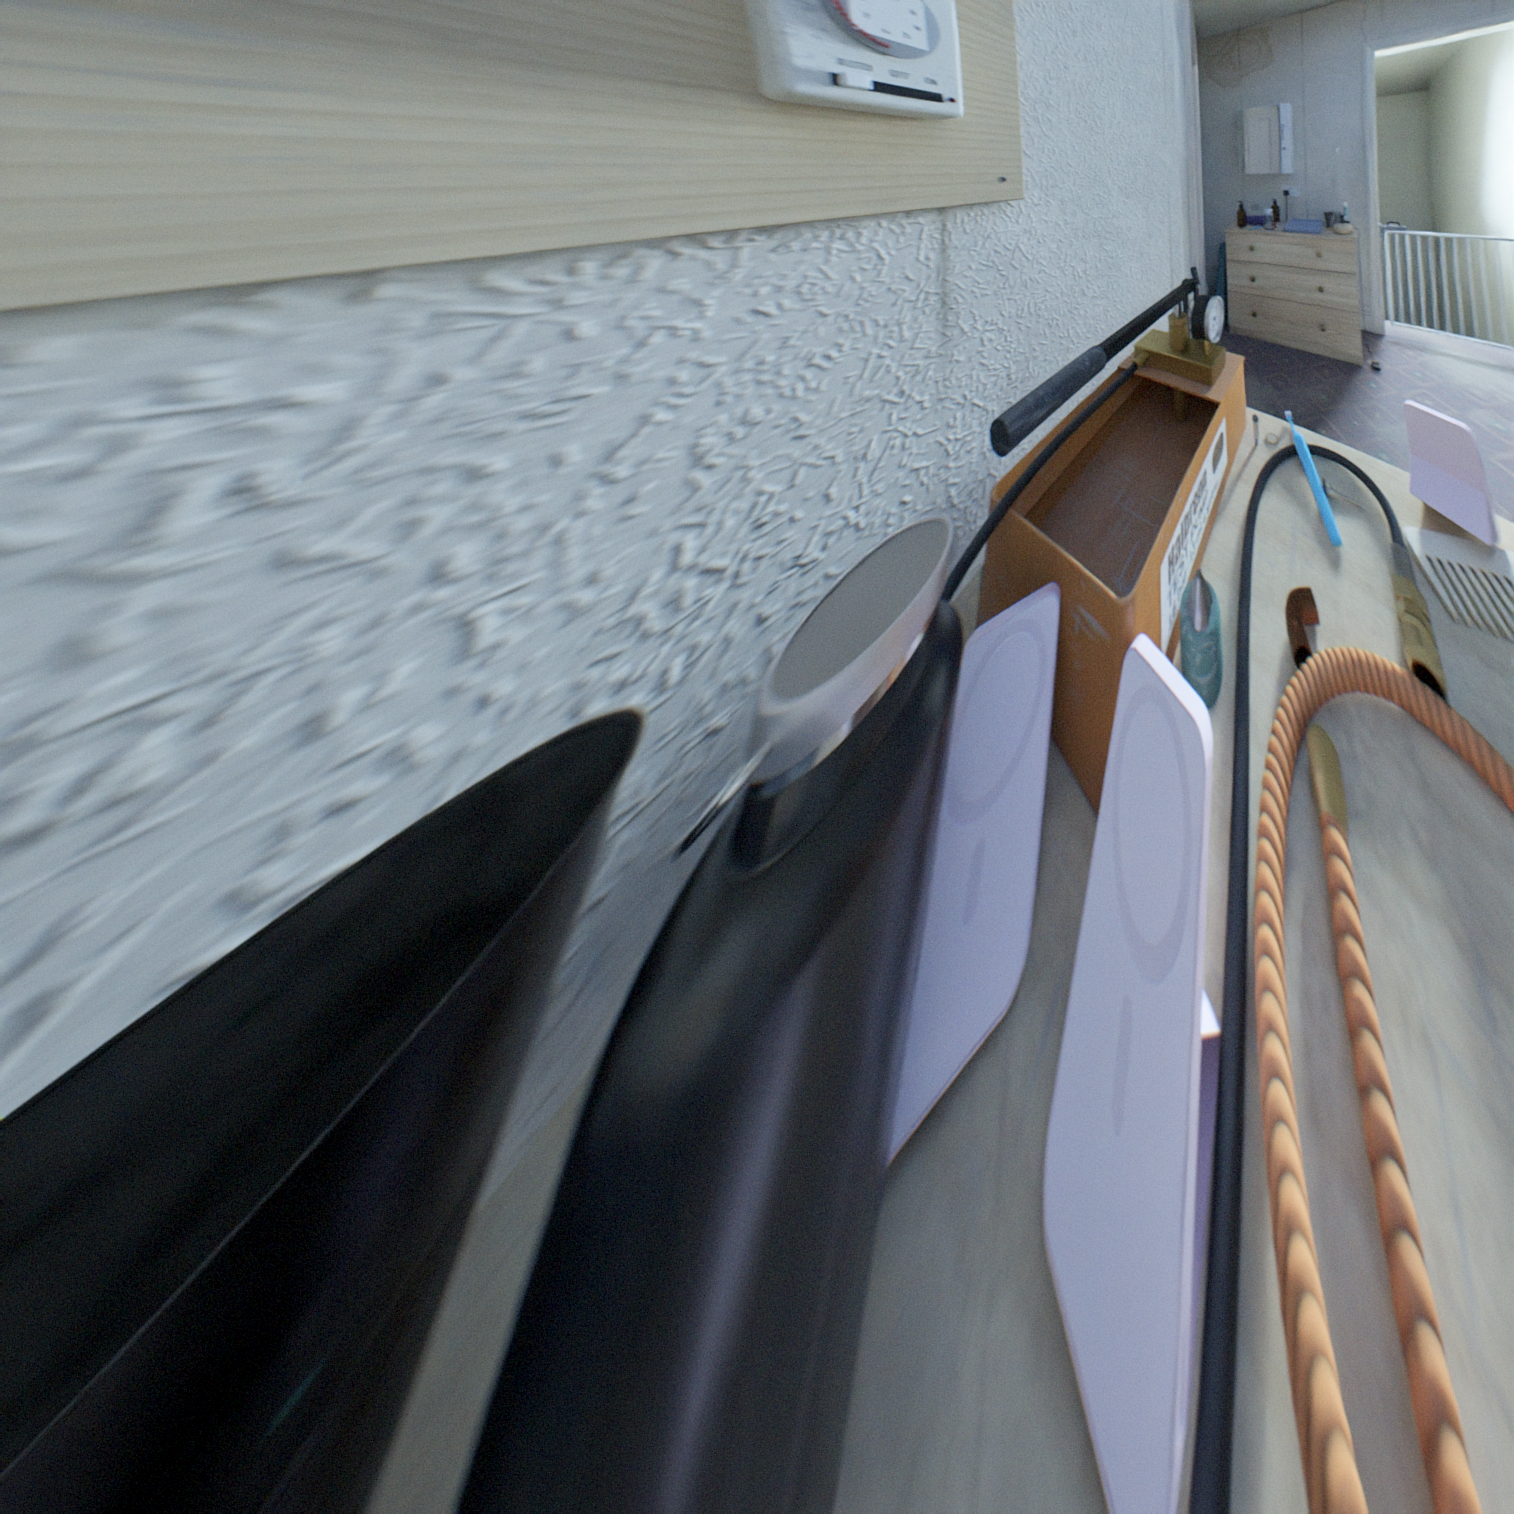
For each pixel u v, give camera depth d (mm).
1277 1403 212
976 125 407
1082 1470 209
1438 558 395
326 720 226
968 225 411
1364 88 2363
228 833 221
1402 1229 217
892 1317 224
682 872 304
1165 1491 199
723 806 157
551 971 196
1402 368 1991
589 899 281
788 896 162
